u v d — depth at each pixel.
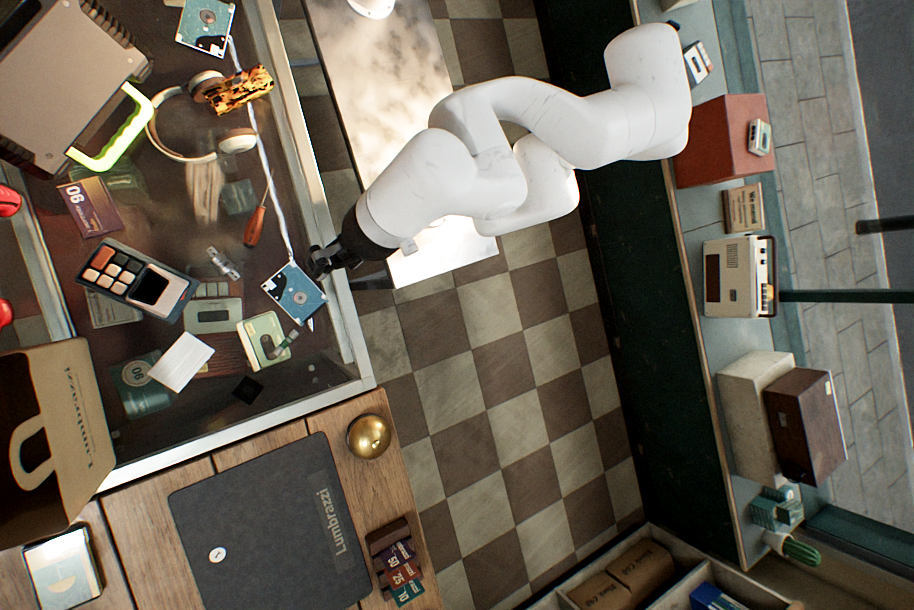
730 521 1.988
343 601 0.811
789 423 1.713
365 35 1.007
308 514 0.788
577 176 2.247
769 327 2.083
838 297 1.903
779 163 3.107
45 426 0.483
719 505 2.017
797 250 3.182
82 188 0.844
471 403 2.010
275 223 1.224
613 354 2.355
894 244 3.836
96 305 0.822
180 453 0.714
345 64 0.986
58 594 0.627
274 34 0.788
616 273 2.197
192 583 0.711
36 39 0.506
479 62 2.062
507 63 2.129
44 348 0.521
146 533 0.686
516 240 2.133
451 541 1.954
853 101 3.572
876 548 1.952
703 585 1.992
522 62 2.168
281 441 0.773
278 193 1.229
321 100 1.745
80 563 0.638
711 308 1.845
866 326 3.597
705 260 1.868
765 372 1.794
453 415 1.970
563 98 0.479
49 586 0.623
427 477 1.911
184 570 0.706
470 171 0.413
